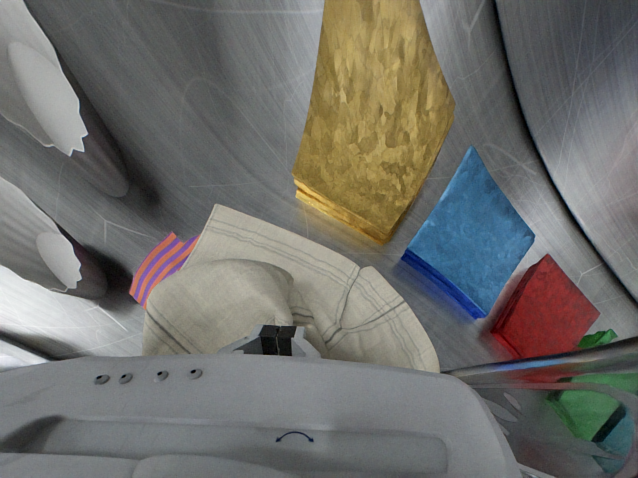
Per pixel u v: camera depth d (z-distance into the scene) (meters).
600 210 0.119
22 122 0.098
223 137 0.103
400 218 0.110
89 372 0.060
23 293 0.118
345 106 0.093
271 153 0.105
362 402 0.070
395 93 0.093
